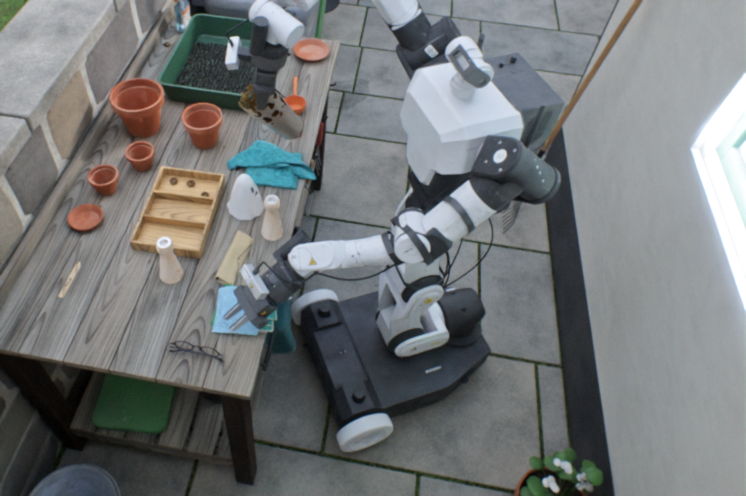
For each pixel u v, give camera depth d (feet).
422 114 4.635
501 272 9.038
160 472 7.043
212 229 5.931
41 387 5.913
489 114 4.412
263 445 7.283
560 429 7.517
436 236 4.400
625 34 7.762
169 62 7.196
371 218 9.644
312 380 7.837
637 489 5.702
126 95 6.688
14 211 5.414
